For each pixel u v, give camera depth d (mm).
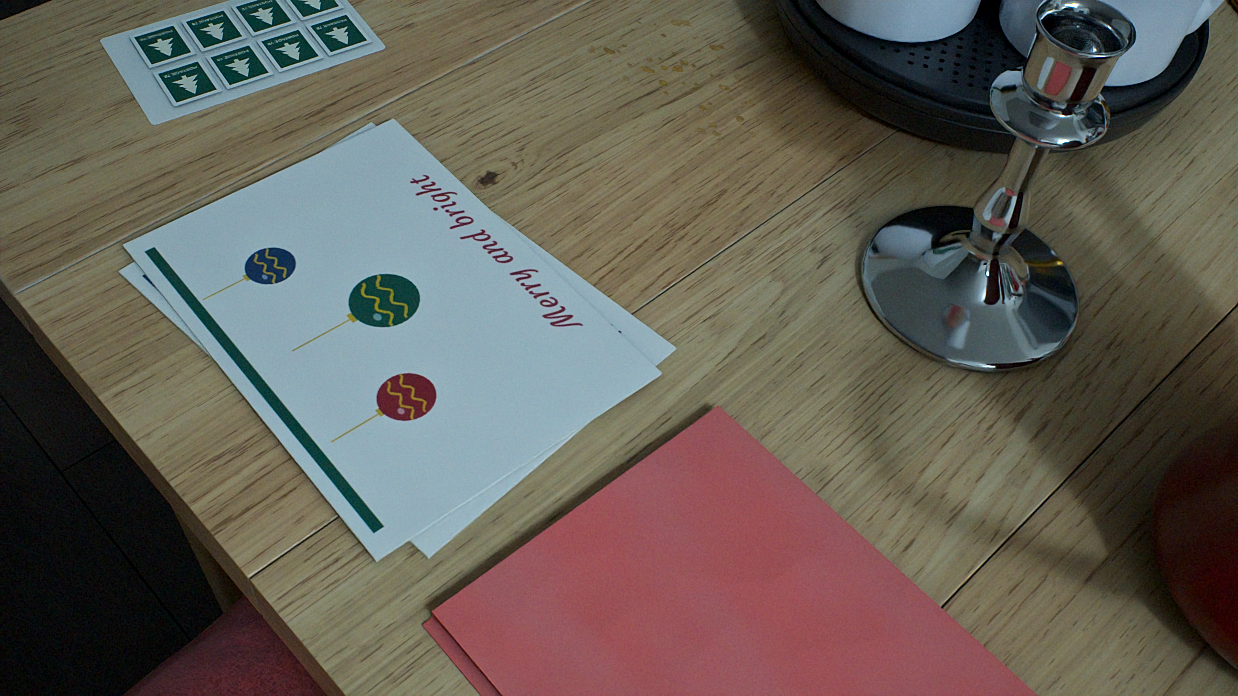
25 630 1156
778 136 544
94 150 508
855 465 435
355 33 566
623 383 447
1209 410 462
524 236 492
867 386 458
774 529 410
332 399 433
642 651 379
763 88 564
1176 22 506
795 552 405
